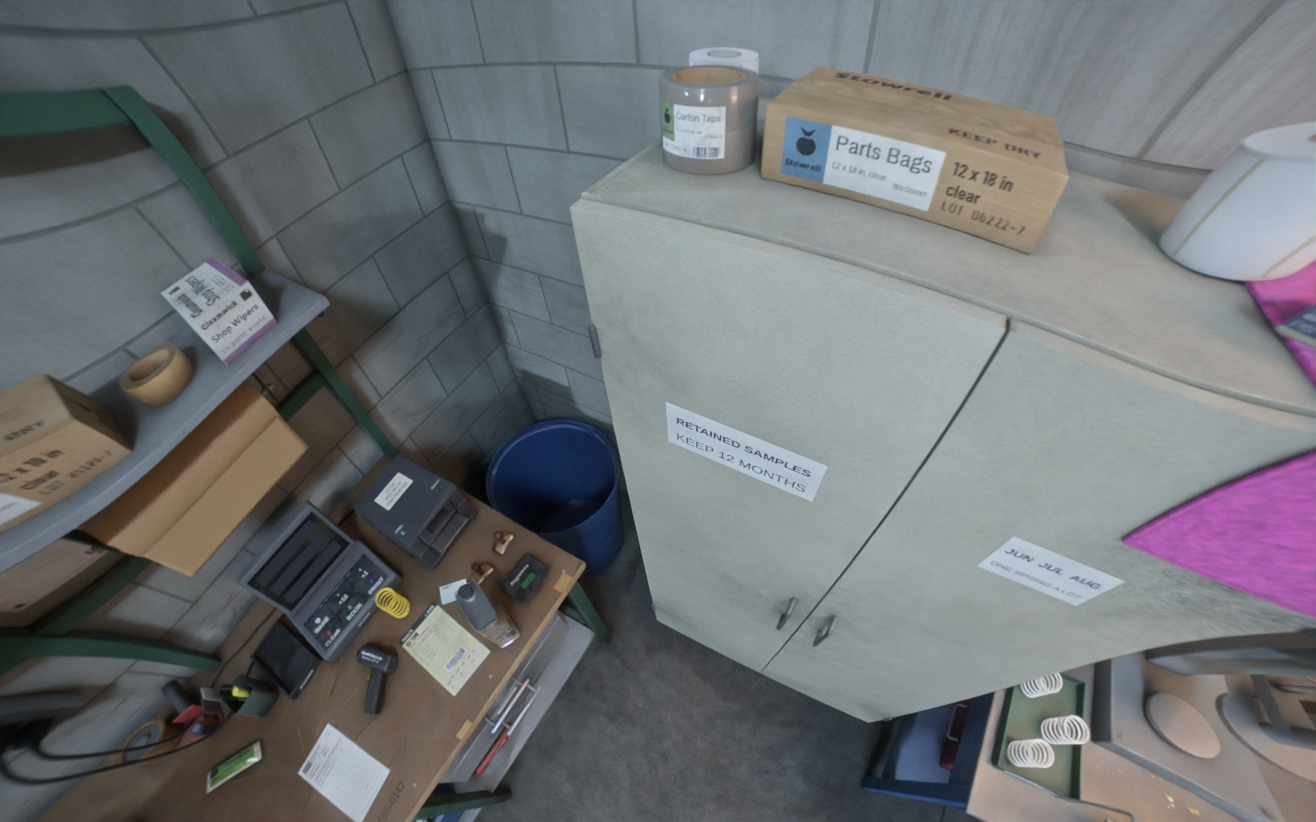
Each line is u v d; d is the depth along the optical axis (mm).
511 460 1879
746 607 1206
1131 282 392
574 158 1034
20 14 559
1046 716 893
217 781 860
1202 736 785
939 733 1404
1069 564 503
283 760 907
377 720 979
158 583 912
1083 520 448
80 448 536
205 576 1018
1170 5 423
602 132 947
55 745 853
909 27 552
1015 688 942
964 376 417
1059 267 407
